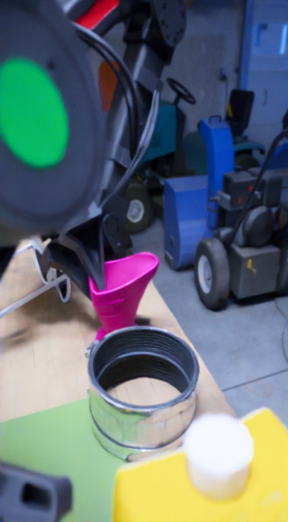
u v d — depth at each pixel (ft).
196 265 7.931
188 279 8.861
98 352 1.310
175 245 8.849
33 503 0.415
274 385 5.977
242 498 0.360
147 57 1.718
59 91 0.349
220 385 6.006
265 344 6.826
